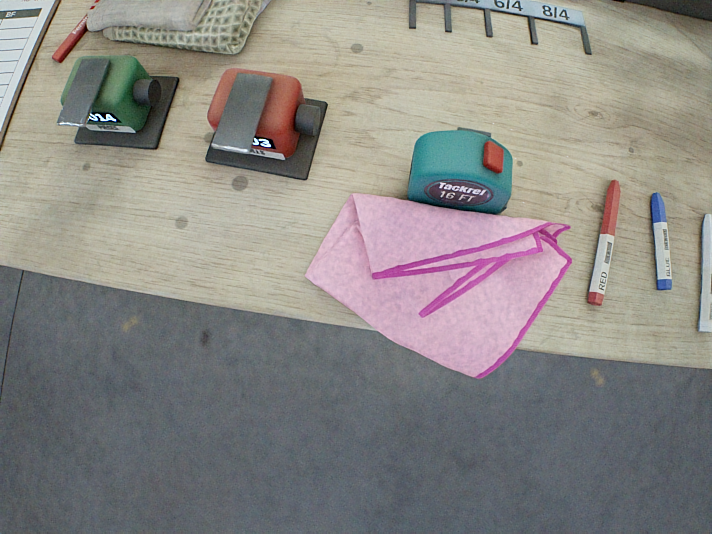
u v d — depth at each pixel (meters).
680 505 1.089
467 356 0.300
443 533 1.087
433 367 1.174
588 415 1.149
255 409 1.147
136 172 0.321
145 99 0.290
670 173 0.328
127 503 1.086
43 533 1.055
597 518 1.089
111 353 1.167
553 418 1.148
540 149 0.328
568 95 0.339
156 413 1.139
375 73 0.339
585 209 0.319
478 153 0.251
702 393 1.158
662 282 0.300
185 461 1.115
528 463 1.124
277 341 1.182
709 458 1.117
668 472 1.112
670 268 0.299
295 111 0.282
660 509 1.089
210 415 1.141
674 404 1.153
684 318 0.304
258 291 0.305
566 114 0.335
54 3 0.353
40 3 0.354
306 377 1.165
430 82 0.338
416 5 0.354
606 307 0.305
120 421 1.131
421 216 0.299
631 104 0.339
